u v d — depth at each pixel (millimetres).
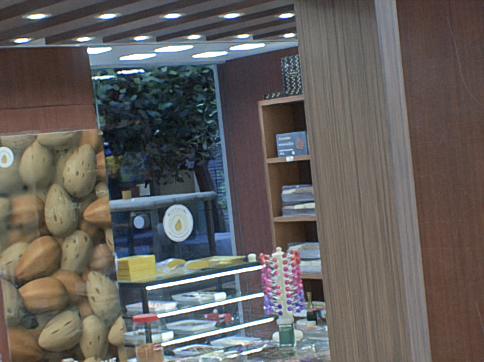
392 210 1744
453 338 1658
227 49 8587
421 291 1767
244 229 9680
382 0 1741
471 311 1631
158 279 6941
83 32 6254
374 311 1792
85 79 6813
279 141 8830
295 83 8960
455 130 1622
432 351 1687
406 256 1749
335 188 1830
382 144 1746
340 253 1836
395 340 1765
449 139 1631
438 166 1649
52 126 6653
